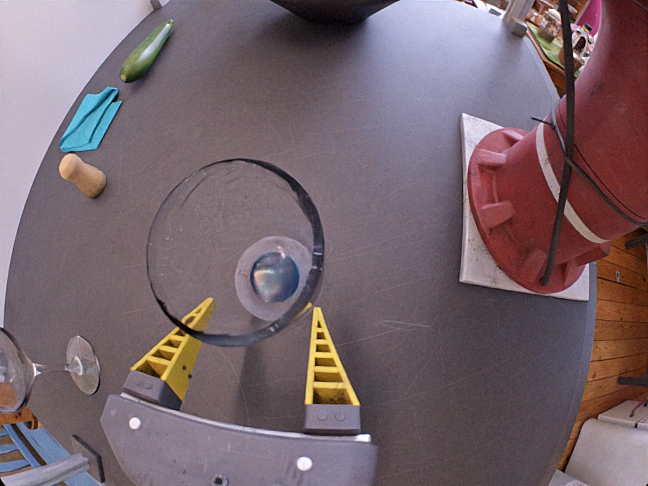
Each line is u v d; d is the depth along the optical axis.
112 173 0.282
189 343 0.133
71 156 0.211
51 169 0.296
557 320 0.220
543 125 0.170
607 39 0.064
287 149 0.279
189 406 0.208
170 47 0.357
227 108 0.300
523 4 0.310
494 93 0.308
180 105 0.307
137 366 0.106
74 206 0.271
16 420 0.190
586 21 1.314
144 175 0.278
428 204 0.260
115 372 0.213
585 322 0.216
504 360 0.214
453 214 0.256
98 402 0.200
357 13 0.299
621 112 0.077
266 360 0.222
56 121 0.315
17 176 0.248
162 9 0.429
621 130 0.081
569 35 0.073
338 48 0.329
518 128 0.290
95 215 0.266
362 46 0.330
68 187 0.282
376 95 0.300
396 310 0.233
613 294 0.859
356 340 0.226
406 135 0.283
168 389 0.104
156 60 0.348
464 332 0.225
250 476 0.066
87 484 0.303
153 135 0.294
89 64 0.341
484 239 0.233
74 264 0.248
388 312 0.232
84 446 0.168
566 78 0.095
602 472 0.316
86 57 0.321
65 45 0.245
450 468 0.183
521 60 0.342
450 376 0.214
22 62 0.156
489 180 0.244
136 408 0.081
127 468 0.055
